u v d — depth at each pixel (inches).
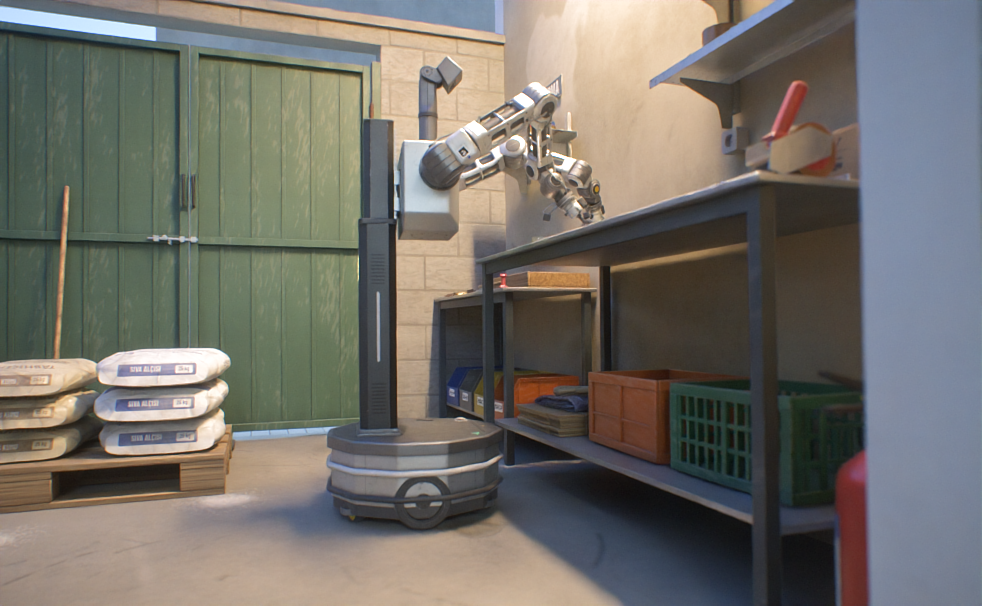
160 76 136.93
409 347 151.42
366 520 80.31
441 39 155.88
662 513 81.95
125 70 134.81
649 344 101.87
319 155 147.26
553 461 114.72
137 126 135.26
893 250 32.01
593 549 68.99
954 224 29.22
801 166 48.65
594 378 81.57
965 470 28.78
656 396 68.35
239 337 140.72
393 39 152.02
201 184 139.01
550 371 135.98
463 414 155.30
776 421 47.22
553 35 134.31
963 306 28.85
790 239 74.91
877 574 32.84
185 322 136.07
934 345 30.08
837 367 68.83
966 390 28.73
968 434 28.65
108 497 88.83
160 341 135.63
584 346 116.91
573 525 77.47
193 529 77.12
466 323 156.15
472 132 77.06
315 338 145.75
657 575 61.52
